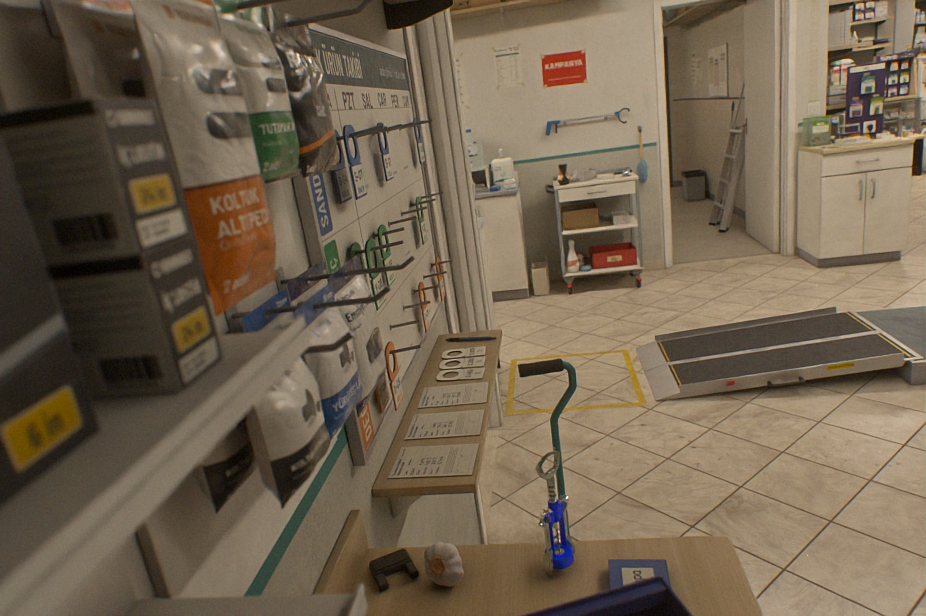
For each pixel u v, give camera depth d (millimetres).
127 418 291
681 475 2517
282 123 579
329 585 824
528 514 2417
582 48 4909
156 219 307
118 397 319
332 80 1035
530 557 916
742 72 6325
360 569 944
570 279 4997
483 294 2920
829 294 4217
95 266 298
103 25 430
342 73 1092
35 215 294
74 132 279
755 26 5284
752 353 3333
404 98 1575
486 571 902
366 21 1357
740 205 6828
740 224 6523
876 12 8219
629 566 848
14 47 414
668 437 2800
